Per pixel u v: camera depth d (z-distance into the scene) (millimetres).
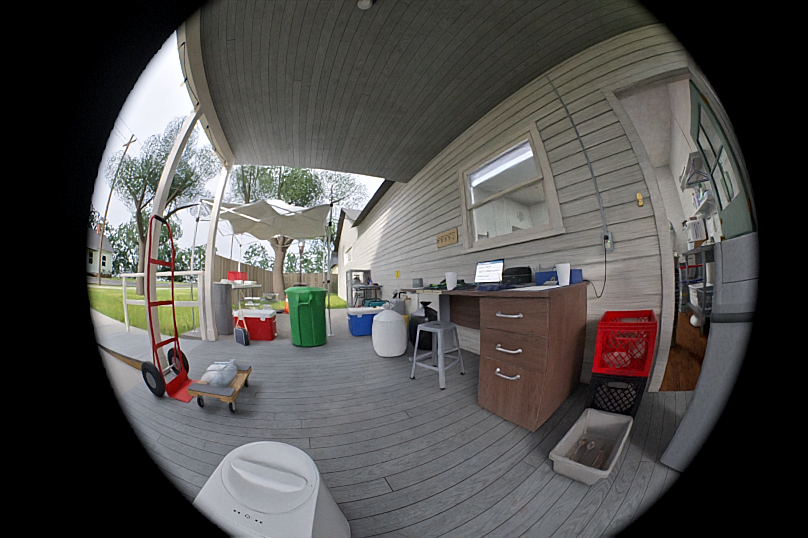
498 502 310
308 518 105
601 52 561
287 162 2443
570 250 1195
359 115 1826
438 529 223
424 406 1062
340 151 2452
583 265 1104
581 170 1071
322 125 1872
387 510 308
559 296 781
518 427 740
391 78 1371
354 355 1977
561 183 1225
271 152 2105
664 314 555
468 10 654
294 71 1035
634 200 752
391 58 1142
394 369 1657
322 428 752
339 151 2448
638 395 427
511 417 776
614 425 408
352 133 2117
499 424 801
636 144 653
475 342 1994
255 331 2006
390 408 1035
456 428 822
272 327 2169
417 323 2235
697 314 647
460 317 1973
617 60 484
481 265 1862
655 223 638
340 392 1180
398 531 212
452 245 2401
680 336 771
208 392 521
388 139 2321
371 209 5742
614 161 834
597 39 495
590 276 1050
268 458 242
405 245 3568
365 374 1525
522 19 631
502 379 874
